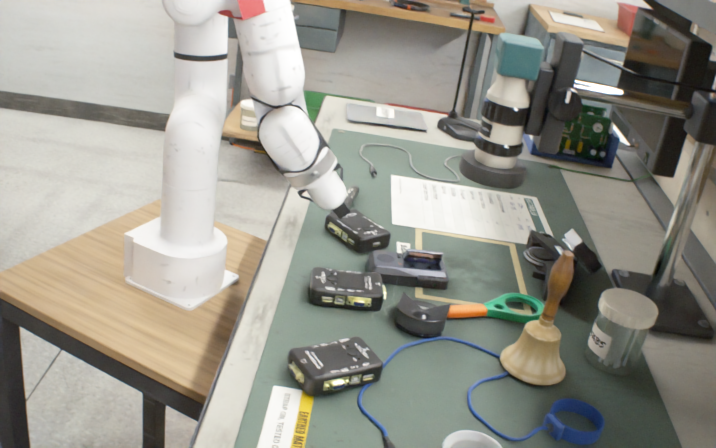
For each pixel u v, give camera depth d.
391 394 0.869
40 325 1.098
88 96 4.011
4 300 1.124
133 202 3.258
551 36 3.161
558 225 1.368
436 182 1.464
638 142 1.332
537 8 3.514
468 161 1.079
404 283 1.090
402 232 1.250
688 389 0.959
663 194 1.597
